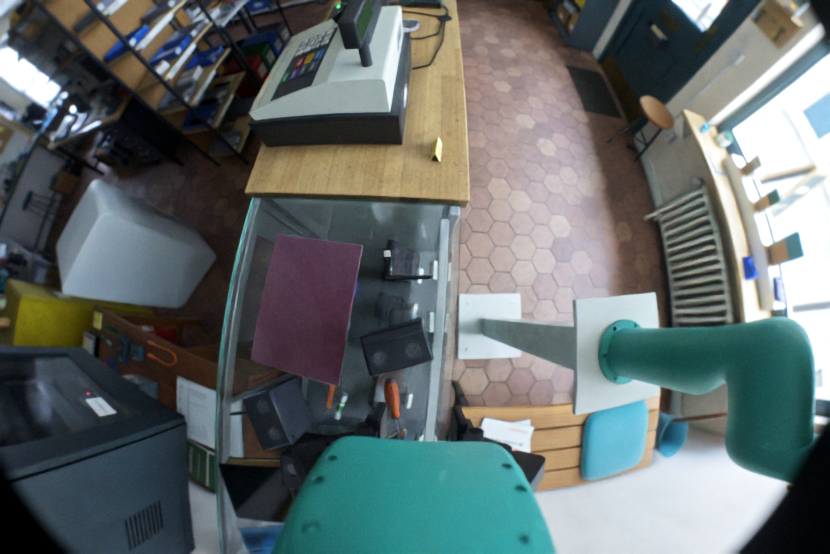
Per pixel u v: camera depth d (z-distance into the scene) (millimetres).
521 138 1655
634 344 290
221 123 1757
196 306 1435
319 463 84
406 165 547
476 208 1511
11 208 1333
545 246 1397
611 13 1517
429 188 524
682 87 1021
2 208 1065
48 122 1748
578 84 1820
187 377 611
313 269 481
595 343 361
